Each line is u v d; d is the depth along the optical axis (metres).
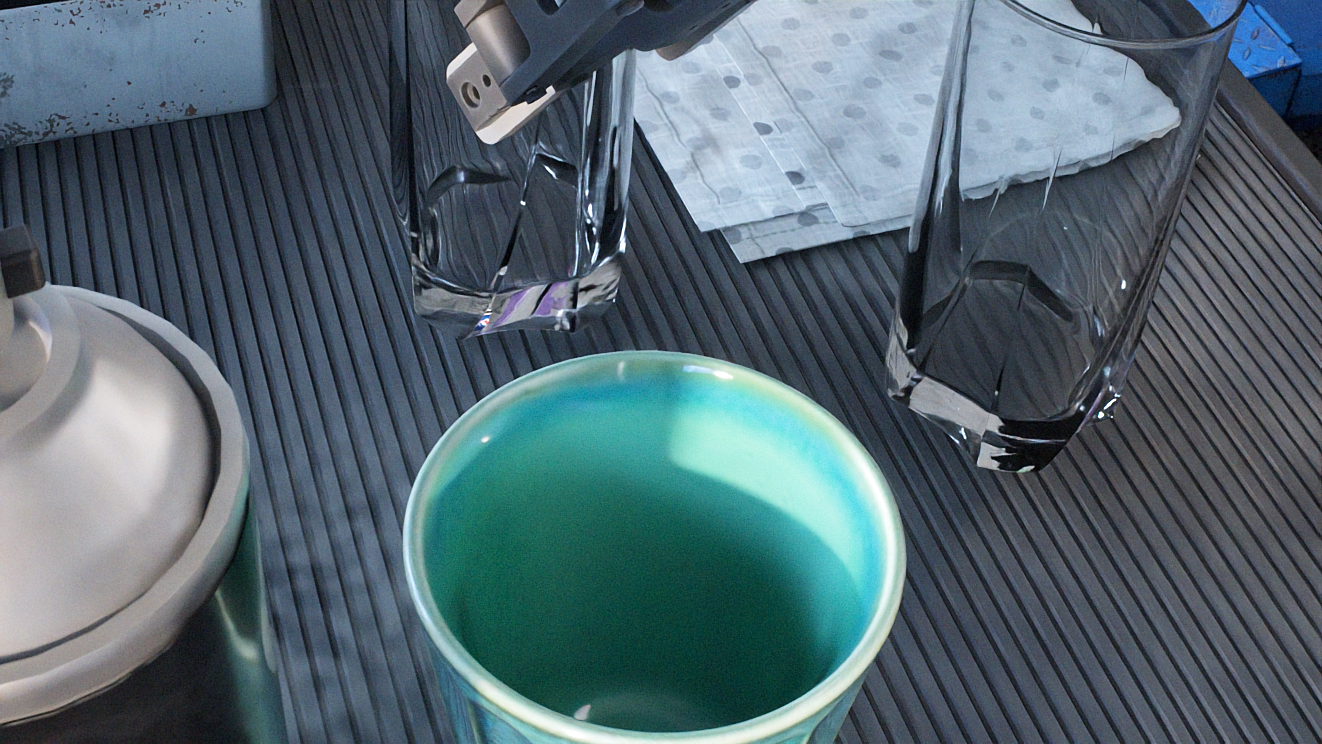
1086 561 0.475
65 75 0.556
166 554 0.212
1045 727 0.437
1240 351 0.536
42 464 0.203
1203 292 0.556
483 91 0.430
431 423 0.496
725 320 0.532
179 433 0.219
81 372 0.209
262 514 0.470
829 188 0.569
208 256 0.538
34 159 0.566
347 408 0.499
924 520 0.482
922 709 0.439
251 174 0.566
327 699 0.431
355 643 0.443
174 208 0.553
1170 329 0.542
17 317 0.216
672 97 0.601
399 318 0.525
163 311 0.521
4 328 0.202
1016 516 0.486
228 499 0.219
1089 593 0.468
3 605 0.200
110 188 0.558
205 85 0.575
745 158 0.580
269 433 0.490
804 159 0.578
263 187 0.564
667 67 0.613
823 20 0.635
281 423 0.494
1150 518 0.487
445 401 0.502
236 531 0.223
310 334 0.518
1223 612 0.465
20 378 0.208
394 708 0.430
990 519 0.484
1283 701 0.446
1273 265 0.566
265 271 0.537
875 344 0.530
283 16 0.628
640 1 0.367
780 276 0.547
